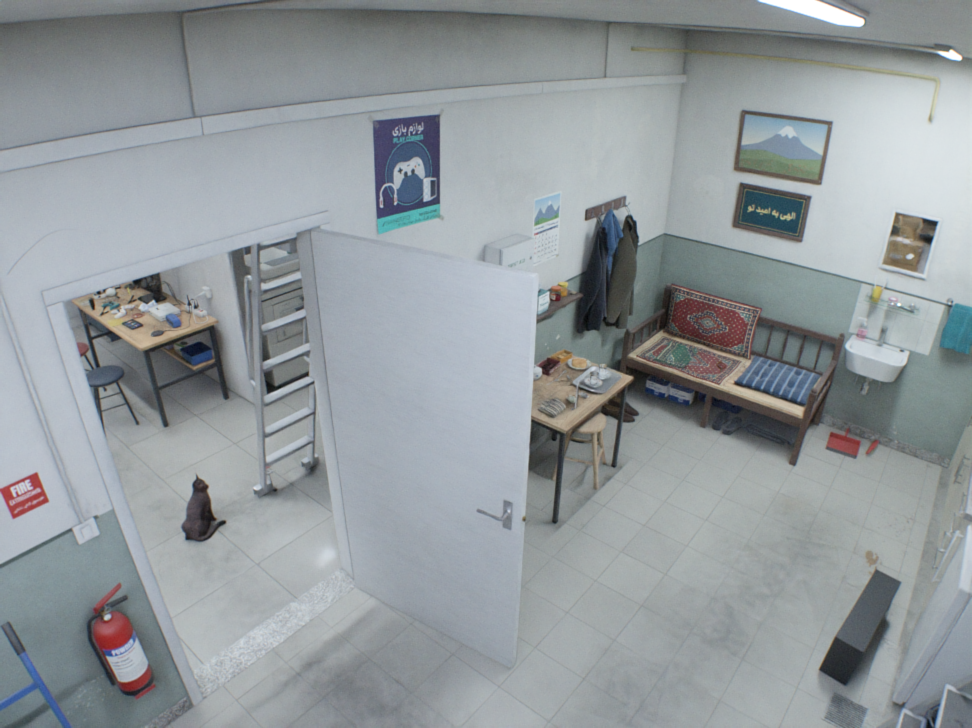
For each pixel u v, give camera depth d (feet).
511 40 10.306
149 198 6.641
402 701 9.620
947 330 13.511
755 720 9.218
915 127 12.671
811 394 14.057
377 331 8.536
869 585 10.425
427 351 8.196
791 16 5.697
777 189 15.159
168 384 15.923
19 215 5.663
